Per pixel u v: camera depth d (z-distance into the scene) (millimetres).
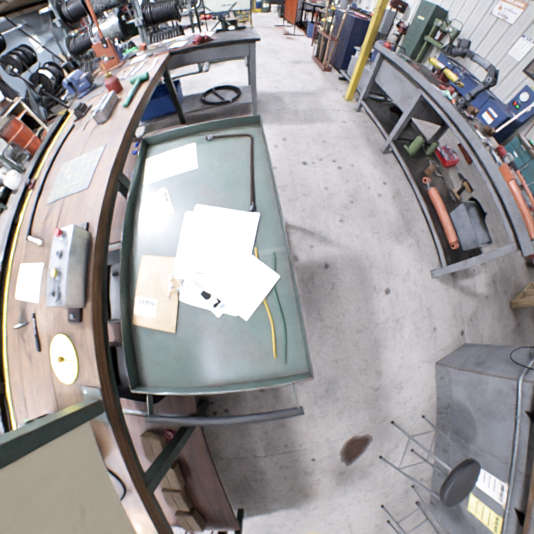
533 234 502
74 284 336
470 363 885
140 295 476
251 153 618
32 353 293
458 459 641
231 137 652
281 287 510
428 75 1065
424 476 829
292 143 1678
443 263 1249
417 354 1202
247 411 1061
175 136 640
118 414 326
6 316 300
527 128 1151
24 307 329
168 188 579
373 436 1010
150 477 323
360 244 1425
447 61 1610
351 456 959
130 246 518
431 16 1415
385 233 1466
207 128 649
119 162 528
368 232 1458
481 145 671
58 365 300
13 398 221
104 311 448
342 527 684
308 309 1276
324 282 1331
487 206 1727
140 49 909
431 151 1490
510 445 341
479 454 501
